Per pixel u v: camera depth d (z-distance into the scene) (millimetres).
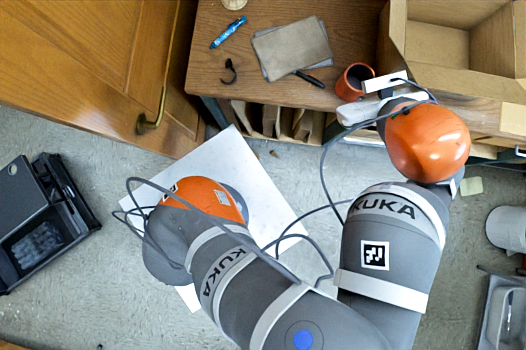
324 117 1758
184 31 1160
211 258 477
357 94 837
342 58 920
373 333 299
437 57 916
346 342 273
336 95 916
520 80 916
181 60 1178
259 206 1026
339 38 922
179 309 1783
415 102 540
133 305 1784
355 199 448
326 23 924
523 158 1279
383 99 649
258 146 1815
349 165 1810
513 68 717
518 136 910
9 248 1778
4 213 1480
